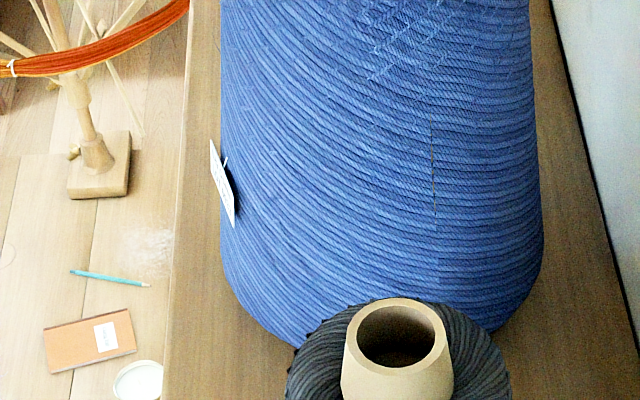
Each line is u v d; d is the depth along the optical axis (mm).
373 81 393
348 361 303
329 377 318
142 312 2000
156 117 3462
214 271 545
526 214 474
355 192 423
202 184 583
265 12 391
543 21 658
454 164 423
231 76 430
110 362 1934
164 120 3453
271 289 476
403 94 397
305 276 459
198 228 563
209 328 523
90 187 2161
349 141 409
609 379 498
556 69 631
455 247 448
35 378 1919
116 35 1738
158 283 2042
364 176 418
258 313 493
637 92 487
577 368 502
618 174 530
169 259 2077
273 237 456
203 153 597
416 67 391
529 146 459
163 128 3430
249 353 513
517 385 498
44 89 3557
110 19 3772
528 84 444
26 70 1713
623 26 506
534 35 650
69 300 2023
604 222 565
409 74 392
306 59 392
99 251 2095
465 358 320
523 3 418
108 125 3445
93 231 2129
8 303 2024
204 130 608
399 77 392
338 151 413
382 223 432
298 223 442
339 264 448
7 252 2101
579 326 517
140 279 2049
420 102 400
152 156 2251
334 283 455
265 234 459
